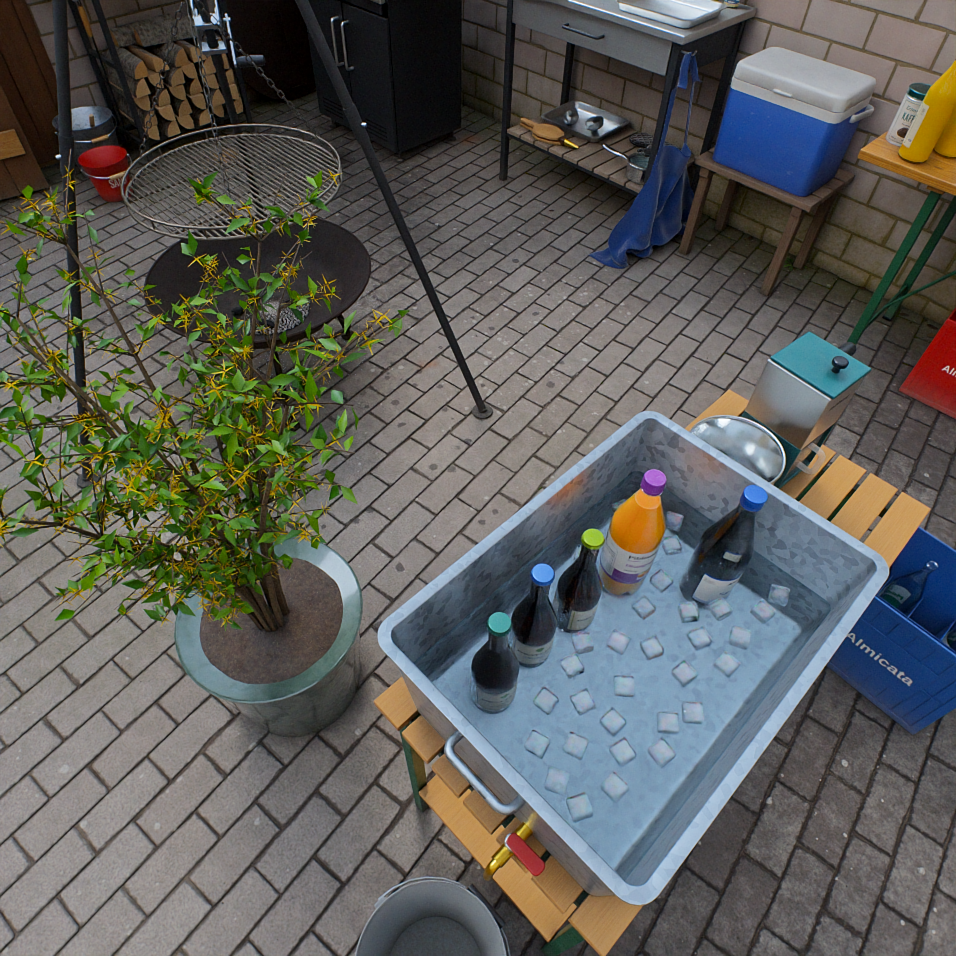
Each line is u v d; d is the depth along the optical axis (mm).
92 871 1428
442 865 1450
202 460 1037
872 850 1477
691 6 2515
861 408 2372
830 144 2325
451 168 3441
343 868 1443
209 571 936
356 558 1944
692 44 2422
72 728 1621
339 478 2132
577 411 2338
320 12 3207
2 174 3099
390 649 812
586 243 3014
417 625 874
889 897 1419
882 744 1627
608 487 1107
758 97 2377
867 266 2779
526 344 2561
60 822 1487
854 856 1469
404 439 2242
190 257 2241
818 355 1135
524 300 2737
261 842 1472
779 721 763
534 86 3506
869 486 1294
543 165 3477
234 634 1421
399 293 2761
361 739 1621
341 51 3253
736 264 2931
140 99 3193
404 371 2454
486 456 2201
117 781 1546
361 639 1785
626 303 2736
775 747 1620
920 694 1557
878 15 2286
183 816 1502
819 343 1155
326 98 3552
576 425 2295
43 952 1333
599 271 2877
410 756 1191
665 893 1422
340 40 3214
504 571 983
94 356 2483
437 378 2433
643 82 3055
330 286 2278
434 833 1491
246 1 3553
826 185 2535
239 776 1560
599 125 3127
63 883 1412
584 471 1000
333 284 2277
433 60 3220
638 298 2764
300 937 1361
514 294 2768
